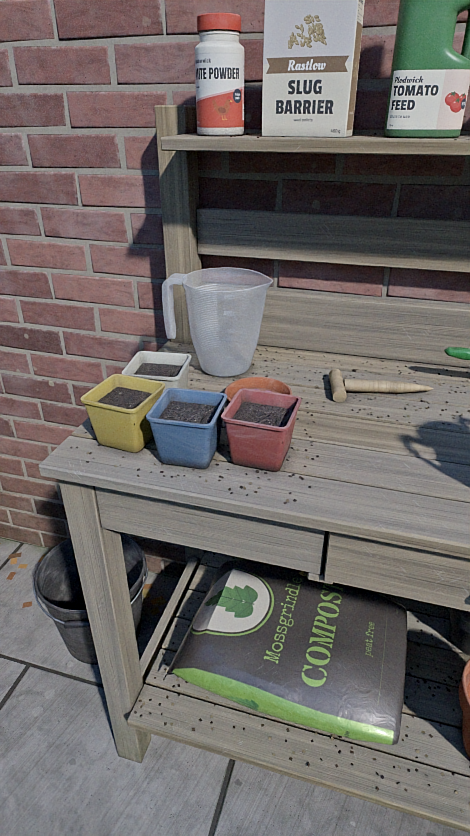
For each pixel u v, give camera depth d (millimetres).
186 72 983
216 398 798
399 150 778
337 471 767
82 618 1305
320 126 832
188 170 999
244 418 772
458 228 946
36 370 1443
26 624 1559
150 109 1031
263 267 1123
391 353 1095
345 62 780
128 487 752
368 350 1105
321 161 992
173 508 791
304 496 718
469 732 985
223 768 1220
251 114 987
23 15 1013
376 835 1106
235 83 845
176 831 1115
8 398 1526
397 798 968
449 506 699
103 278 1245
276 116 847
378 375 1039
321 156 988
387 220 972
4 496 1750
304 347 1143
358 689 1020
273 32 794
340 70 787
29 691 1382
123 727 1163
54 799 1166
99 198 1149
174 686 1155
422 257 987
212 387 997
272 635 1116
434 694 1139
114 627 981
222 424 881
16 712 1334
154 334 1282
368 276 1070
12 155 1158
